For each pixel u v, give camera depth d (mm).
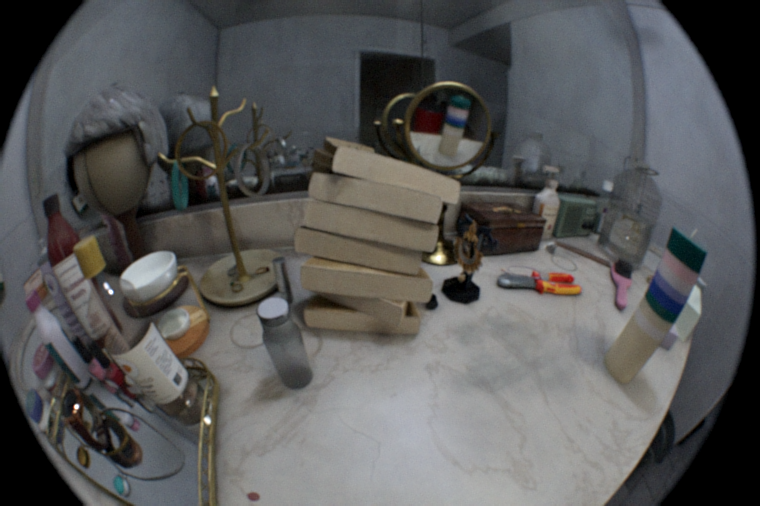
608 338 227
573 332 254
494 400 191
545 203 476
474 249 313
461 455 145
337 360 245
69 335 241
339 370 233
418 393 208
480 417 177
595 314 277
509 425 163
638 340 142
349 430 173
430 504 108
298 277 382
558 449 123
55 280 114
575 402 162
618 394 145
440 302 332
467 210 479
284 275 301
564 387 184
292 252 454
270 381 213
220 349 240
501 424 166
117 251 302
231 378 208
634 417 105
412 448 157
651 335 125
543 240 525
